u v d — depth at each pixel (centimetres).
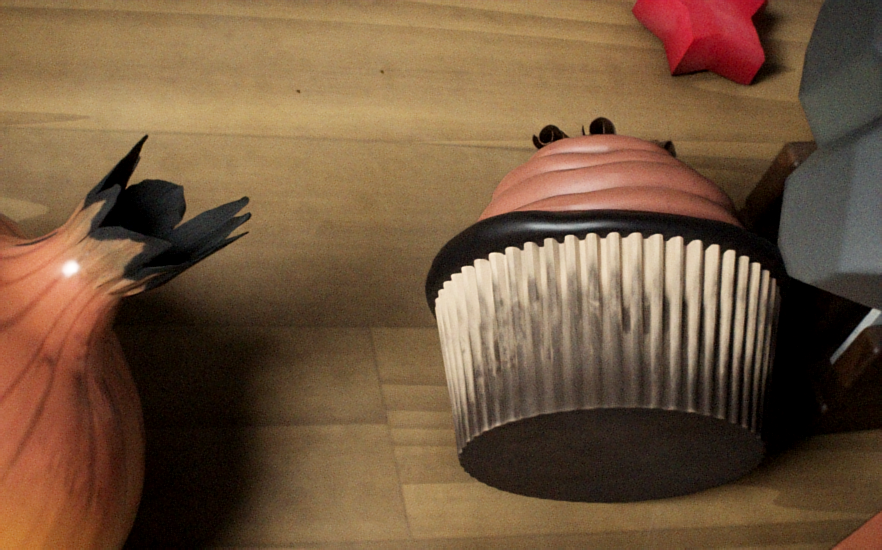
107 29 37.7
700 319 30.5
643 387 29.7
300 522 32.5
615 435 30.9
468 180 38.3
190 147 36.6
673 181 31.9
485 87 40.1
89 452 25.9
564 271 30.6
